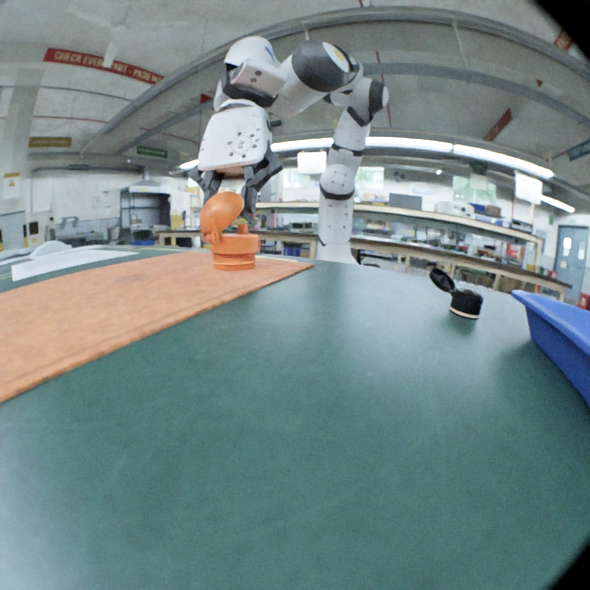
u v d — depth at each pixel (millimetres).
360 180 6693
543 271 1017
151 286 211
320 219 722
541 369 74
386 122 3834
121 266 323
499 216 2988
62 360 86
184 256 412
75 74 1417
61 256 559
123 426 62
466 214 1717
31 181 3263
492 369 86
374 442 60
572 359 53
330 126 4626
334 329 138
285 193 8076
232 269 282
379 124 4018
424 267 4251
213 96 3327
